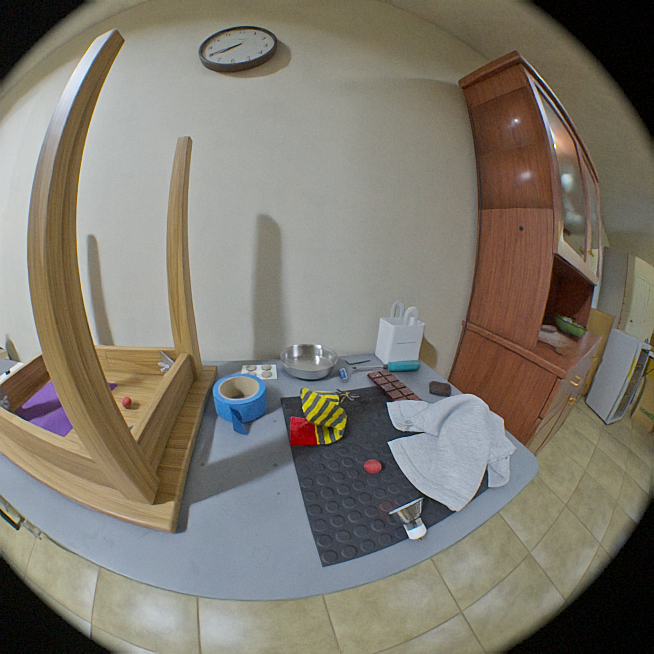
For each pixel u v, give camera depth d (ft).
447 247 2.148
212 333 1.959
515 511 1.550
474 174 1.920
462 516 0.551
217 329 1.957
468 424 0.928
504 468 0.650
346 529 0.601
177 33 0.687
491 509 0.524
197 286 1.805
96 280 1.542
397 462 0.920
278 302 1.992
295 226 1.814
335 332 2.191
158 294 1.745
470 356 2.300
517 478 0.620
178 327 1.358
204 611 0.681
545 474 1.878
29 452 0.371
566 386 1.215
